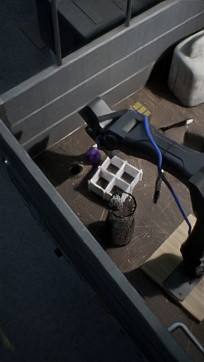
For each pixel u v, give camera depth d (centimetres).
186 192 136.3
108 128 101.1
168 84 149.0
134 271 126.7
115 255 128.5
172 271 124.2
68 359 168.7
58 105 127.3
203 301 121.9
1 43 228.6
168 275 123.8
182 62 134.5
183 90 142.4
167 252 127.4
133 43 127.2
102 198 135.4
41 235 188.3
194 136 144.0
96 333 172.7
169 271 125.2
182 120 146.3
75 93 128.1
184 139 143.5
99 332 172.9
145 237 130.6
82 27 136.2
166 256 126.9
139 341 110.5
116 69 132.2
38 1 149.0
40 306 176.7
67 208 99.5
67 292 179.0
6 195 195.3
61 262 183.8
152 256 126.9
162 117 146.7
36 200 116.6
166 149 92.4
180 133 144.4
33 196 117.0
